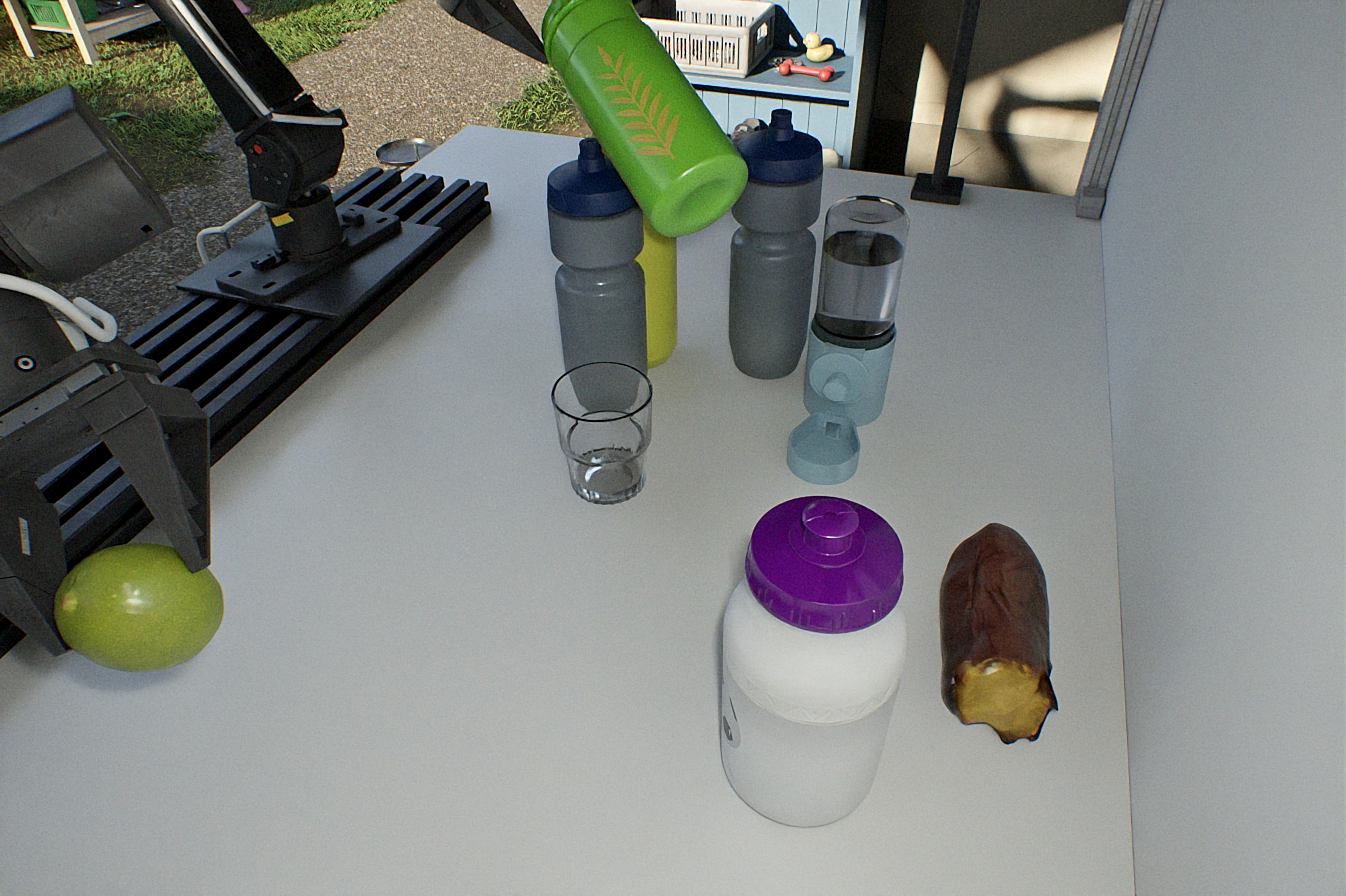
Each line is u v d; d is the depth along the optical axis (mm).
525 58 3953
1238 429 469
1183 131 738
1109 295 921
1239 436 465
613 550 677
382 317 933
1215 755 412
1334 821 301
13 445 403
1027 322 912
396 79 3757
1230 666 415
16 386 408
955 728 558
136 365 444
